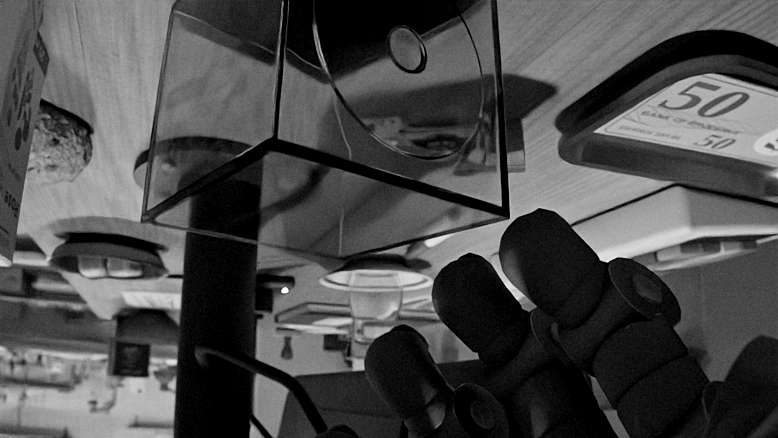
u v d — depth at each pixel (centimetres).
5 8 15.7
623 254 41.4
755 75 20.4
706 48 21.0
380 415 29.7
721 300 359.9
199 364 31.7
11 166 19.7
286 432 47.7
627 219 40.4
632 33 21.2
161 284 75.8
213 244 33.3
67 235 51.6
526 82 25.2
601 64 23.5
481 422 13.2
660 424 9.3
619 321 10.5
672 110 26.0
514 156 28.2
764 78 20.5
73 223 47.6
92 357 448.7
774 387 6.3
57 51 22.4
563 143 27.3
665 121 27.1
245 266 33.9
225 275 33.0
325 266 62.9
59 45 22.0
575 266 11.0
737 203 37.9
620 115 26.7
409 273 56.7
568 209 42.7
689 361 9.6
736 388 6.6
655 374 9.7
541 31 21.4
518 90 25.9
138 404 730.6
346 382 36.7
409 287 65.0
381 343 13.8
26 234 437.6
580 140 29.2
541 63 23.6
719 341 357.4
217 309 32.5
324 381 41.6
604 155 29.9
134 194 40.2
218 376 31.3
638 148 30.5
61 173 28.4
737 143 29.2
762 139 28.5
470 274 13.1
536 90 25.8
